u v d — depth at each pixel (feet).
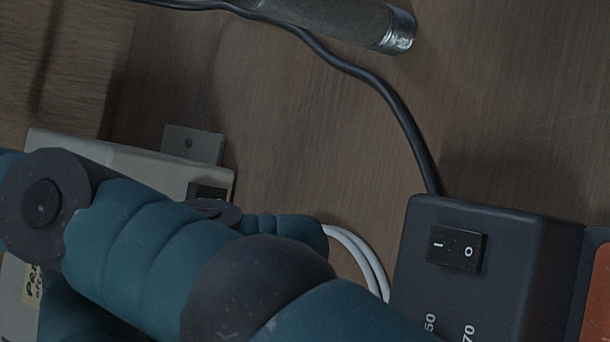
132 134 1.937
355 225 1.405
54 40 1.906
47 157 0.440
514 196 1.194
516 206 1.190
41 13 1.880
